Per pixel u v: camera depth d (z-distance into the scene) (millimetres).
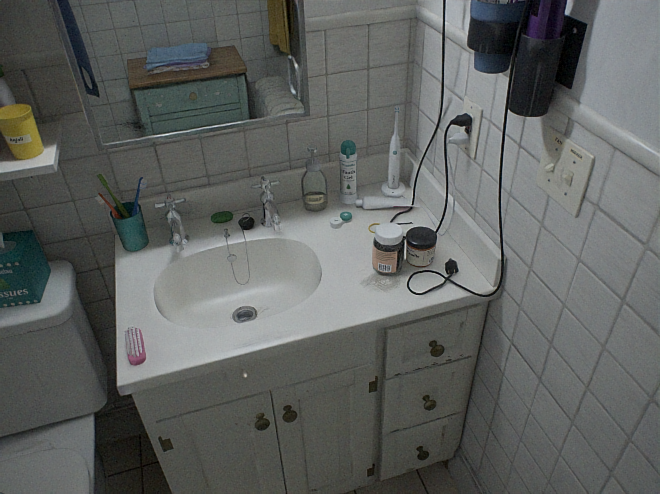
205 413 1178
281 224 1303
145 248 1353
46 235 1366
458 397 1449
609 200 841
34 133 1068
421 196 1470
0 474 1317
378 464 1568
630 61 748
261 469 1369
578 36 825
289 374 1187
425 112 1389
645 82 732
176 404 1135
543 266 1043
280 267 1420
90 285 1491
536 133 977
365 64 1354
